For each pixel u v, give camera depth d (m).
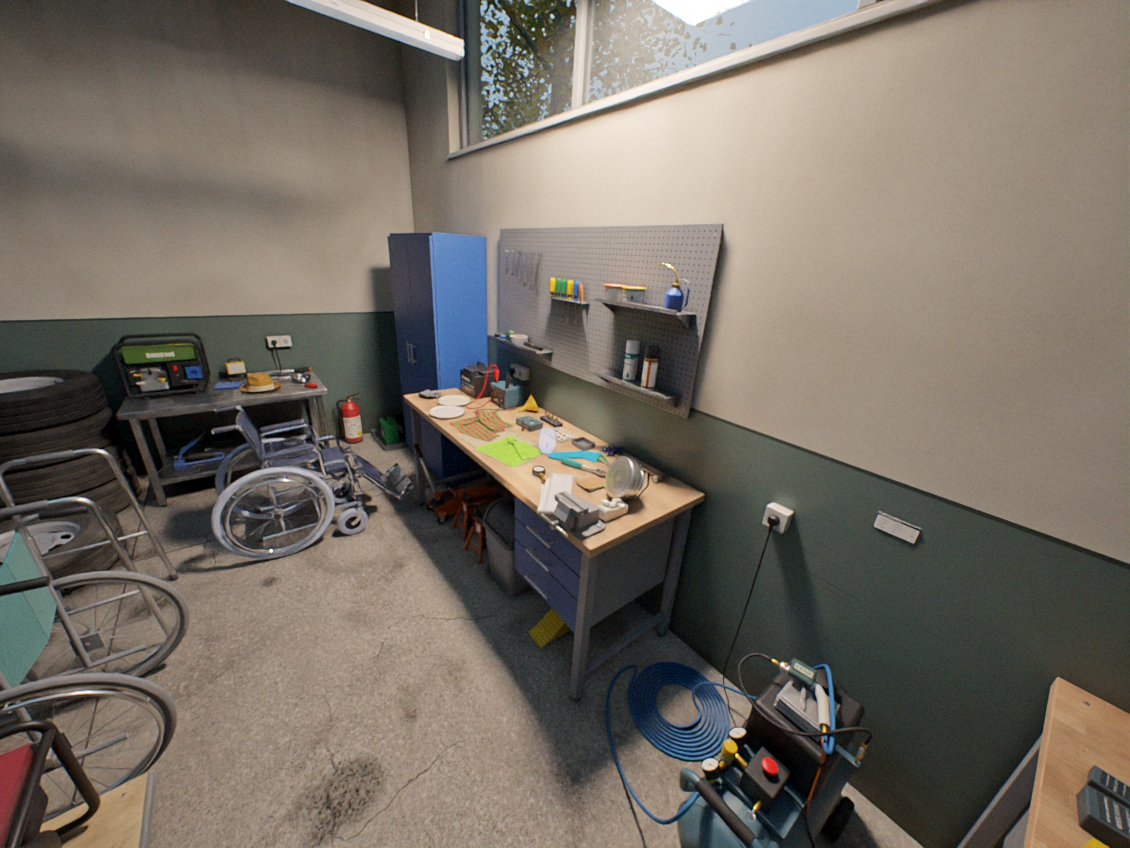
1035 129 0.972
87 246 2.812
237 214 3.218
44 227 2.677
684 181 1.696
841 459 1.429
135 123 2.767
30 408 2.420
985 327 1.097
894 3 1.104
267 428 2.720
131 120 2.753
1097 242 0.933
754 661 1.863
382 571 2.535
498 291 3.001
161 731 1.428
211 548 2.632
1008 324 1.063
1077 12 0.898
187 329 3.256
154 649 1.972
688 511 1.916
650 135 1.780
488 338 3.250
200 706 1.746
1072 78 0.919
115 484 2.857
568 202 2.255
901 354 1.246
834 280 1.346
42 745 1.050
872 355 1.303
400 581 2.468
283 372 3.691
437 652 2.046
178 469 3.103
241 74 2.990
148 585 1.736
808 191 1.357
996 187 1.036
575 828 1.446
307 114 3.279
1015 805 1.174
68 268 2.792
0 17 2.348
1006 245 1.041
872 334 1.293
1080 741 0.955
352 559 2.616
